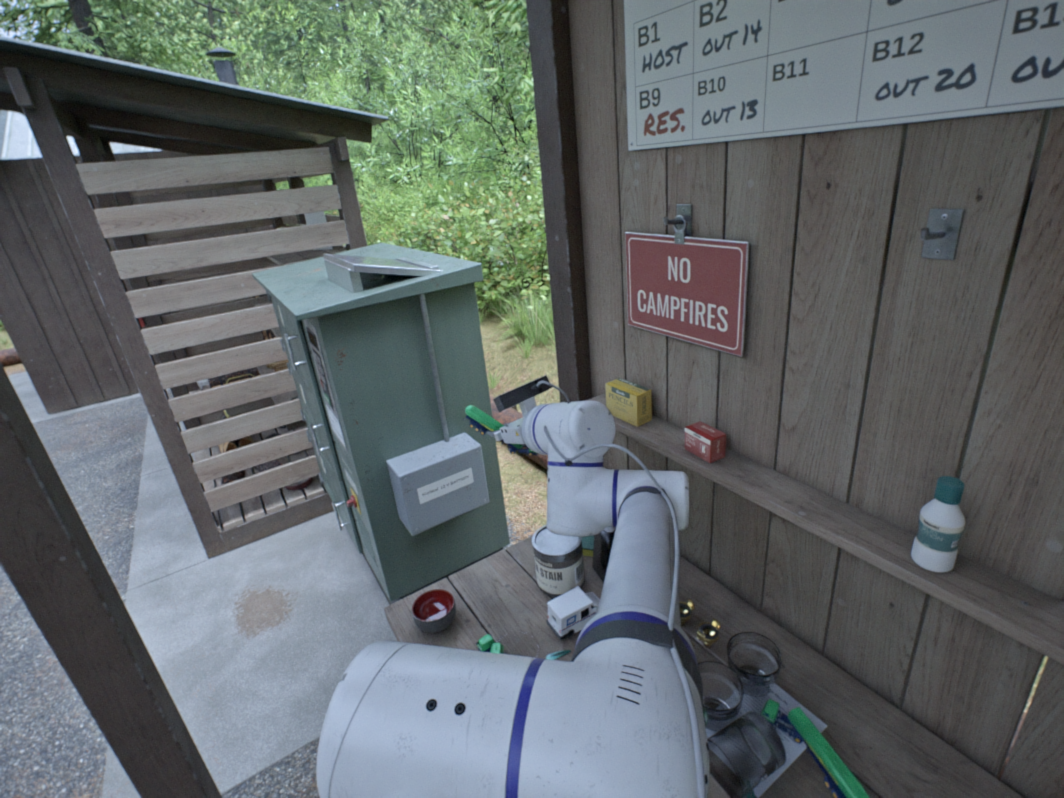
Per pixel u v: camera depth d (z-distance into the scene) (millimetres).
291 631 2255
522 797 333
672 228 1013
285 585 2521
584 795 325
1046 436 619
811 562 955
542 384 1082
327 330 1588
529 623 1110
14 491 807
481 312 5542
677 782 332
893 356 738
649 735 343
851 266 752
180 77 2063
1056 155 548
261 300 3714
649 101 963
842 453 845
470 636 1092
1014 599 658
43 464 852
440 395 1823
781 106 765
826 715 873
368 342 1666
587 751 336
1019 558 677
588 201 1196
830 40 687
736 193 875
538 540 1174
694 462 1016
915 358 715
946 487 672
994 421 658
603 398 1322
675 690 383
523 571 1255
